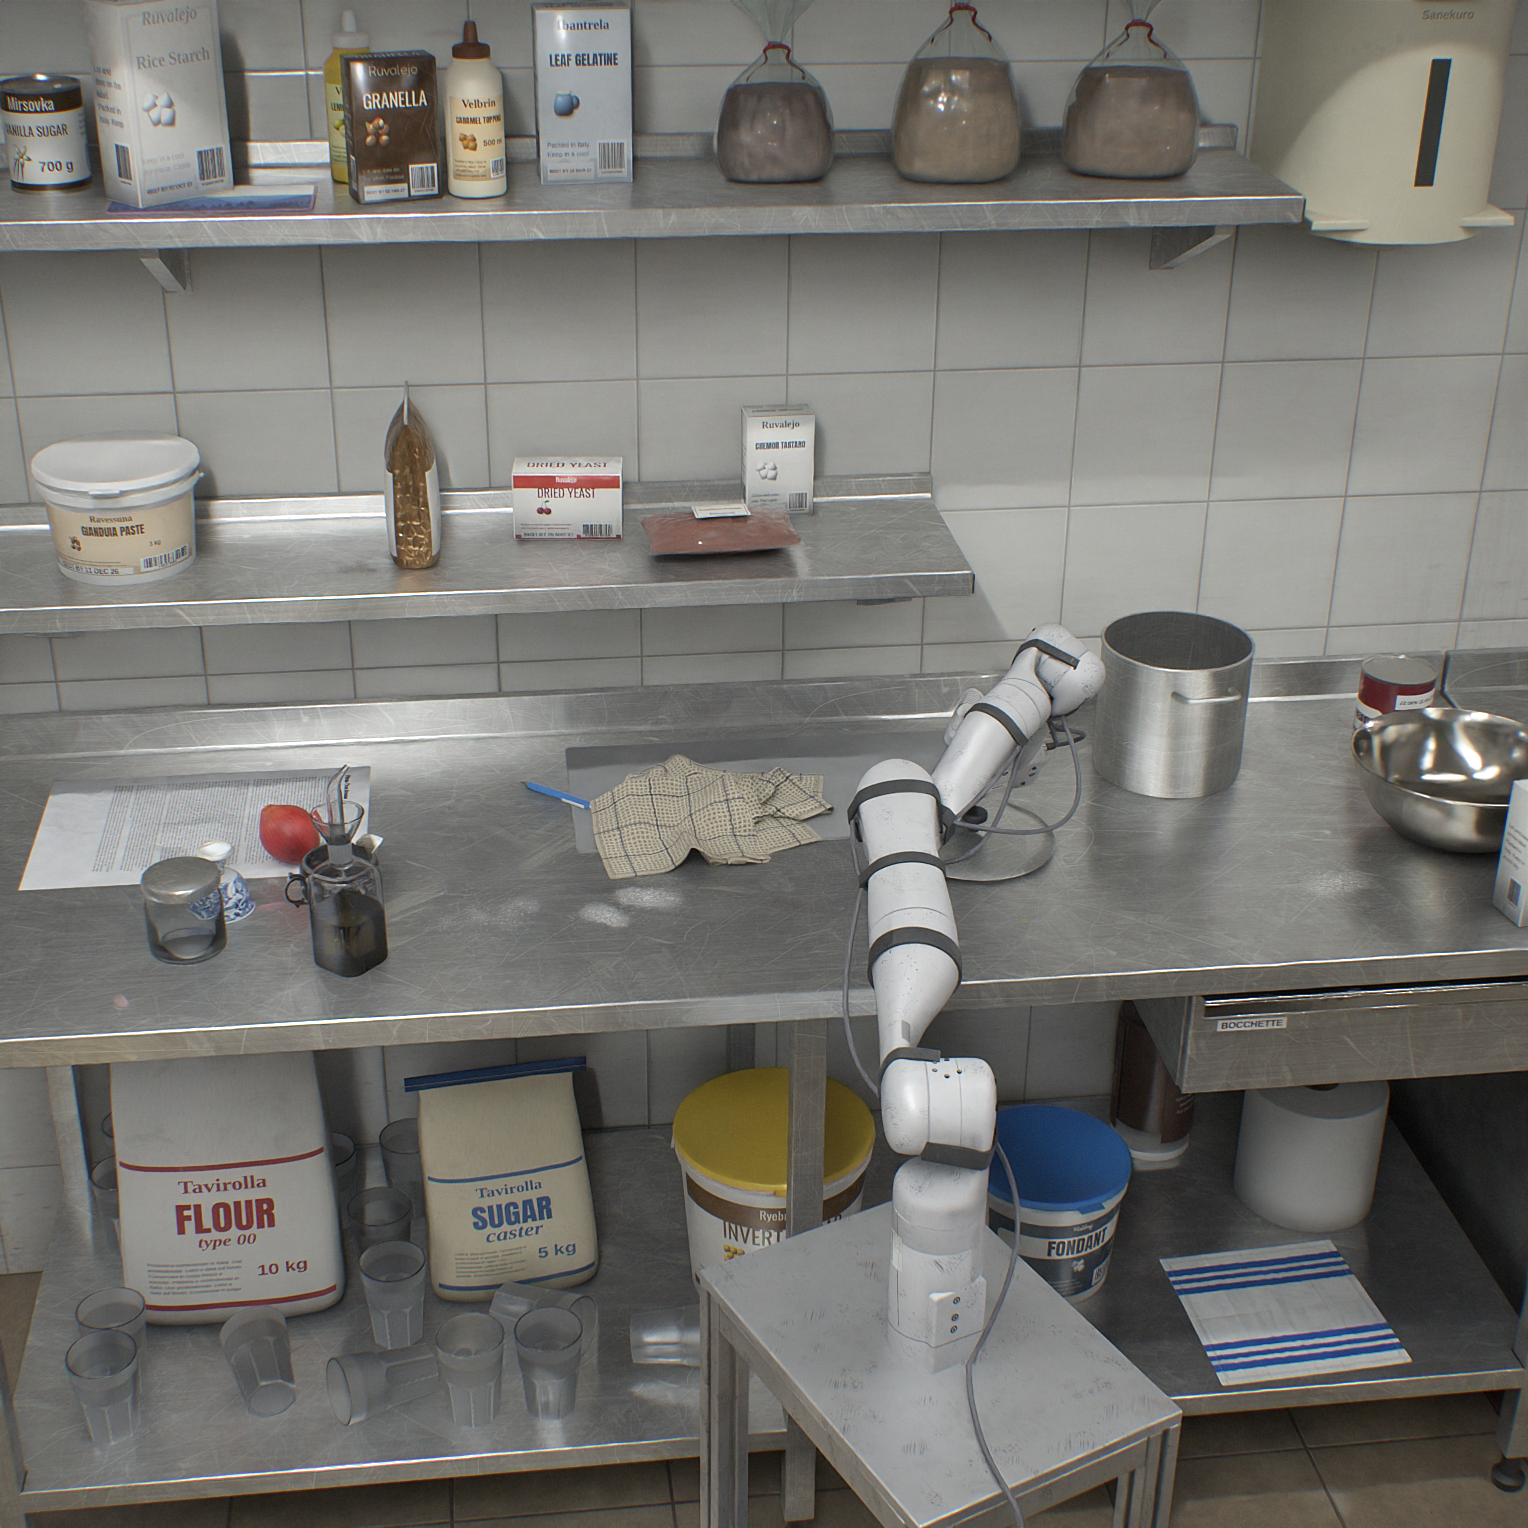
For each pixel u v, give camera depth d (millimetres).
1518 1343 3040
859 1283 2379
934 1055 2167
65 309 2859
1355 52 2698
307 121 2793
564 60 2649
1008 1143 3147
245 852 2863
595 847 2874
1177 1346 3061
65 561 2793
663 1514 3077
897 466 3094
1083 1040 3567
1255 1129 3272
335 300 2896
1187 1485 3133
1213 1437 3217
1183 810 2988
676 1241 3251
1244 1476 3149
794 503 3011
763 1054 3504
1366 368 3114
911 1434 2181
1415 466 3190
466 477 3024
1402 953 2668
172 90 2551
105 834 2903
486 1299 3121
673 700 3180
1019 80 2878
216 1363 3015
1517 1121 3156
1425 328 3098
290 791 3014
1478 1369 3025
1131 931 2708
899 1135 2136
